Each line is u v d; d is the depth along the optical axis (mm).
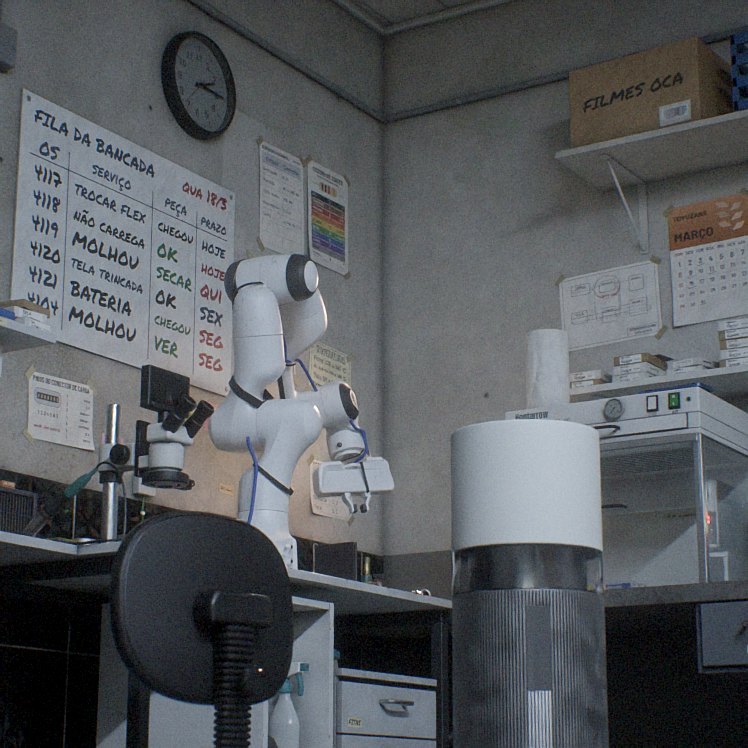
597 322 4625
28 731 3555
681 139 4326
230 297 3743
